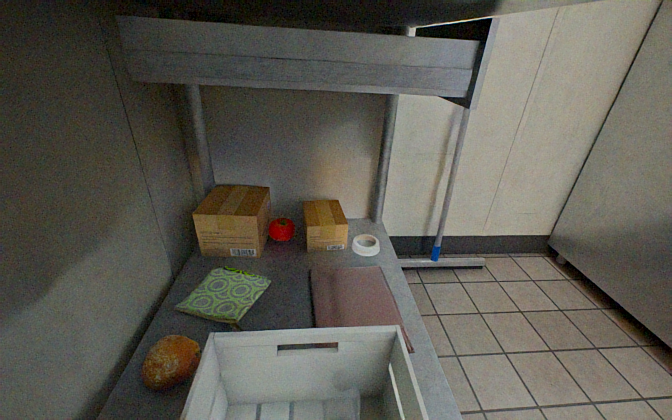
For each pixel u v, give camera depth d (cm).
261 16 82.4
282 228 96.2
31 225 45.4
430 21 65.2
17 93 43.2
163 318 70.4
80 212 55.1
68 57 52.3
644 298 98.0
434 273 124.3
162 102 85.7
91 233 57.9
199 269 85.9
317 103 99.1
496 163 116.4
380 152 101.1
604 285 111.3
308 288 81.8
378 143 107.9
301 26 88.1
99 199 60.1
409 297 81.0
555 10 92.3
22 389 44.0
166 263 88.3
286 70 49.5
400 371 46.1
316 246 95.1
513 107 106.1
